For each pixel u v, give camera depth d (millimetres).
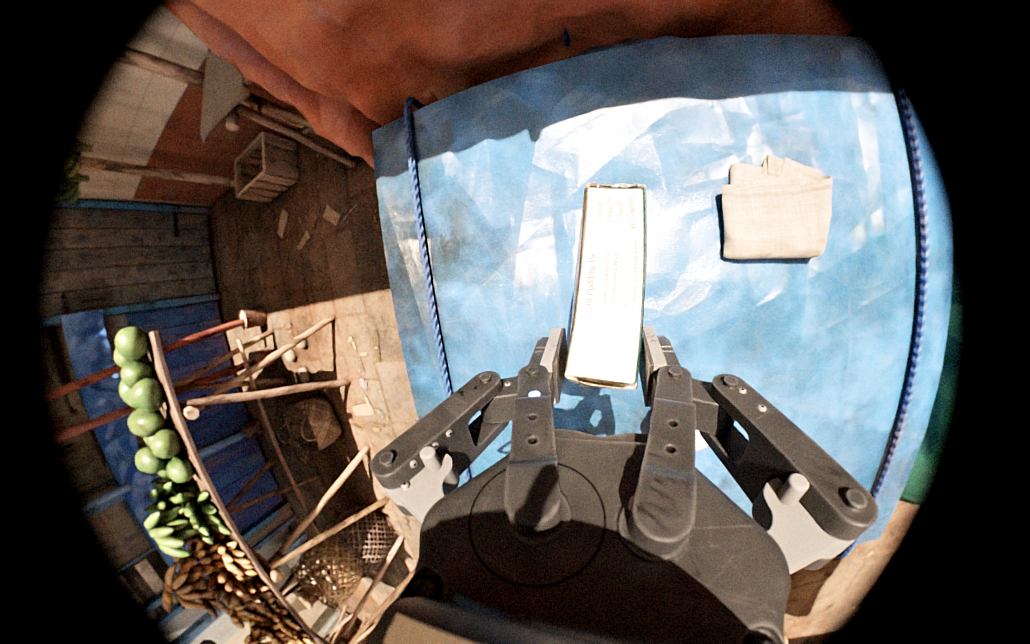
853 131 160
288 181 1414
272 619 931
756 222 212
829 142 175
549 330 316
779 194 197
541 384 98
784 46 166
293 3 159
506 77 274
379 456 75
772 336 235
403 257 360
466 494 63
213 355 1991
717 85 205
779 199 198
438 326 353
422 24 238
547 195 289
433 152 320
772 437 53
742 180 214
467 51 281
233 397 913
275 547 2360
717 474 277
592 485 58
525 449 66
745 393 69
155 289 1507
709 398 78
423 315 366
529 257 308
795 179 190
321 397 1662
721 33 240
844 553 212
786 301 224
